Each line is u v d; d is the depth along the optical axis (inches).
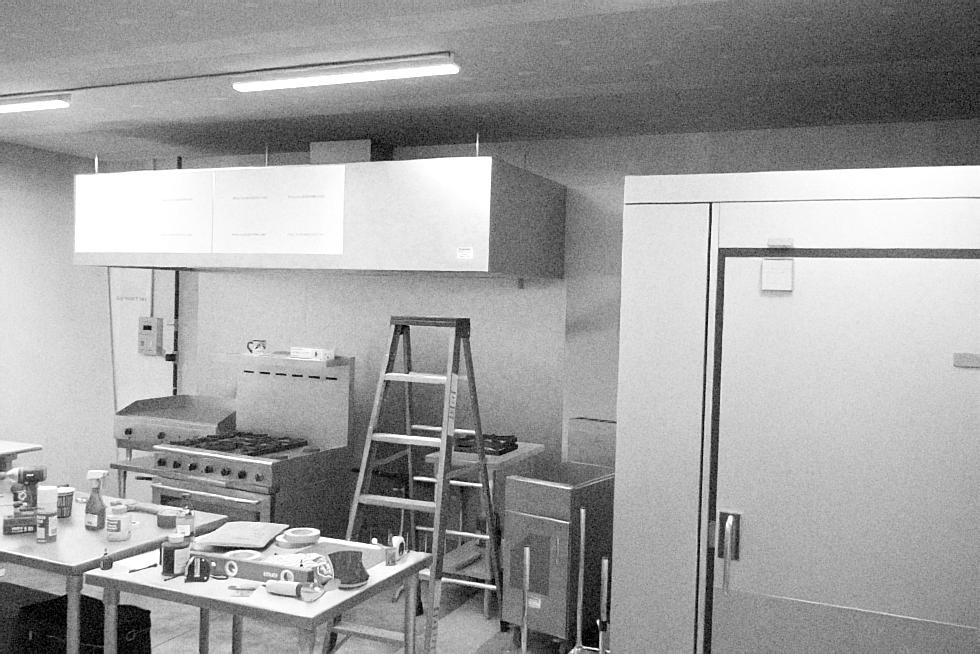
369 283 249.09
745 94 171.71
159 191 217.77
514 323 230.96
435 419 240.88
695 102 179.71
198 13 131.34
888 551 106.09
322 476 204.37
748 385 112.61
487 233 181.37
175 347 275.52
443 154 239.15
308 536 126.94
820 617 109.25
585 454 195.40
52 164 271.07
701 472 118.79
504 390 232.33
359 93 180.63
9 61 163.03
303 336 258.47
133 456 286.84
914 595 104.98
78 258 229.51
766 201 114.05
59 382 269.62
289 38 142.84
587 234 222.61
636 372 121.09
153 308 282.62
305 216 199.90
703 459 117.49
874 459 106.62
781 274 109.38
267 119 210.83
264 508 189.28
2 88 185.78
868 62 146.89
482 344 234.82
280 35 141.31
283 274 261.17
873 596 106.83
